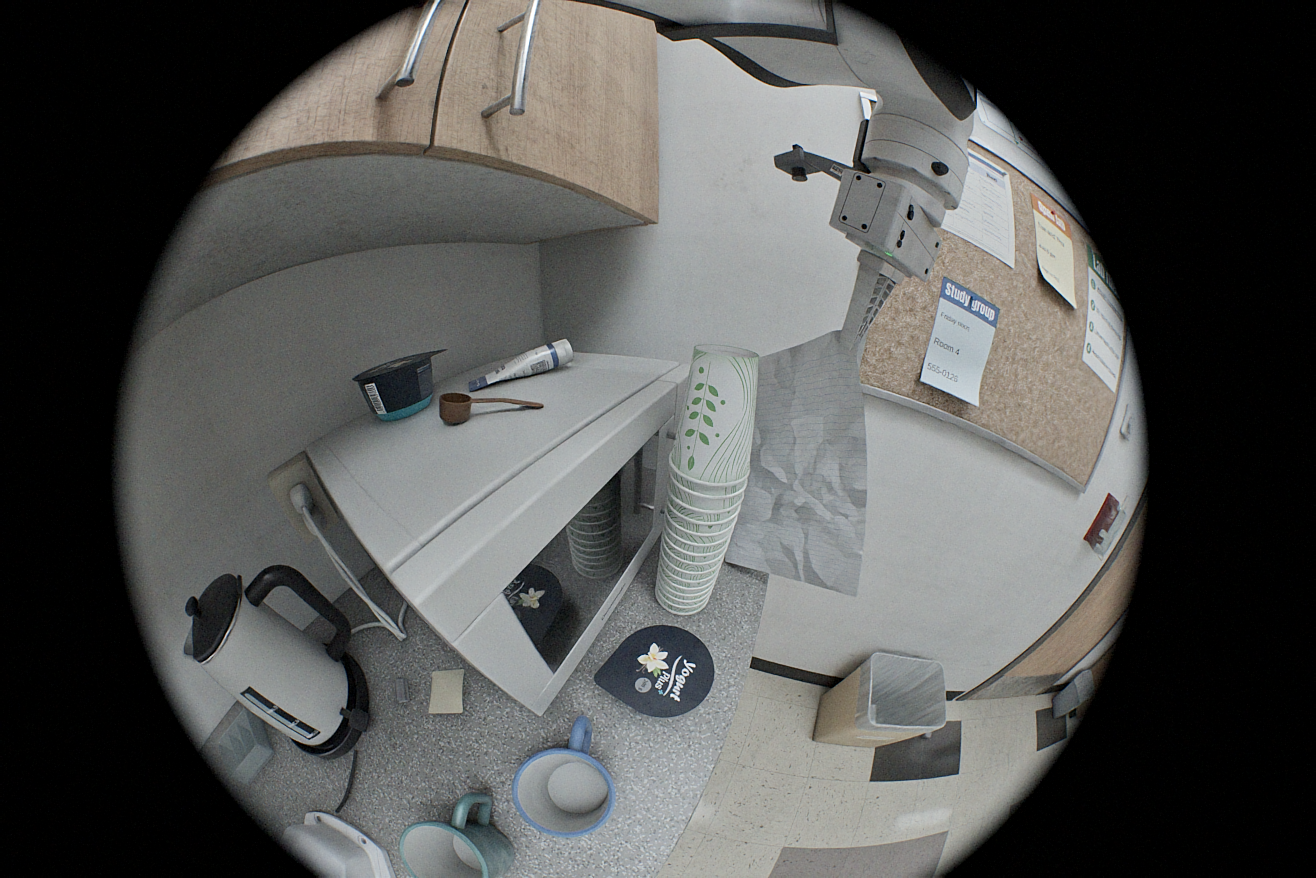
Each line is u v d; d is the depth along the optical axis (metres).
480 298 0.484
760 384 0.325
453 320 0.451
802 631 0.798
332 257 0.210
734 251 0.413
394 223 0.201
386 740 0.177
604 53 0.116
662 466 0.389
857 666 0.764
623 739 0.234
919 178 0.070
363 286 0.277
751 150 0.287
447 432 0.239
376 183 0.105
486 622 0.147
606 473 0.244
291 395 0.231
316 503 0.274
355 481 0.173
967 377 0.290
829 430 0.263
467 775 0.174
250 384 0.165
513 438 0.226
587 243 0.513
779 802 0.516
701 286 0.474
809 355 0.258
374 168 0.084
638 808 0.165
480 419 0.261
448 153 0.108
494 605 0.152
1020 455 0.264
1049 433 0.190
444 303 0.420
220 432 0.132
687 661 0.264
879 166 0.090
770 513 0.356
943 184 0.057
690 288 0.485
